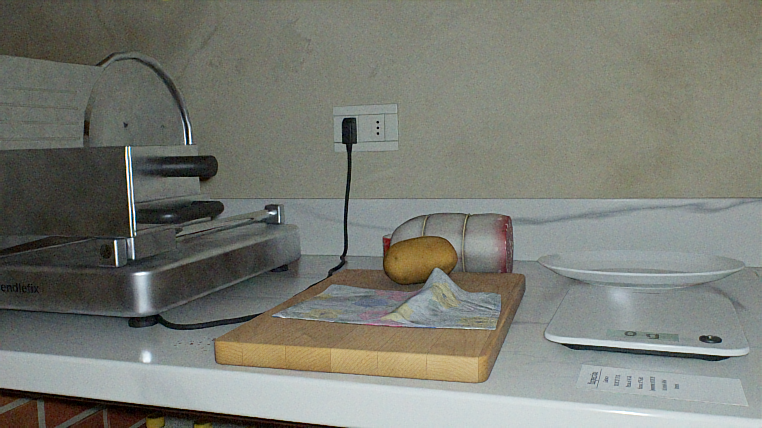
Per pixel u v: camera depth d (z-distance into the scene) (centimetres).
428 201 114.9
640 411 49.8
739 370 57.2
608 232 106.1
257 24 124.2
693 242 102.4
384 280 87.6
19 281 78.8
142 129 103.3
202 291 83.0
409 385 56.0
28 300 78.7
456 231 93.6
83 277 75.8
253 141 126.9
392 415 55.9
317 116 122.3
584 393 53.1
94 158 73.0
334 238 121.1
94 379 65.5
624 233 105.4
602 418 50.6
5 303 79.9
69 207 74.7
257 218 104.1
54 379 67.1
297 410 58.7
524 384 55.4
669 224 103.2
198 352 66.7
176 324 75.1
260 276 104.3
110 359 65.3
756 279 92.0
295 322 68.2
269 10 123.2
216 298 90.1
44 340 72.5
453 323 65.7
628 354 62.2
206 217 85.7
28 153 75.8
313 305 74.1
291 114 123.9
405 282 83.3
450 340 60.6
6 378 69.1
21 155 76.1
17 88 81.7
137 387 64.0
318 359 59.6
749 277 93.4
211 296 91.4
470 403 53.7
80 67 91.3
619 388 53.7
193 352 66.7
